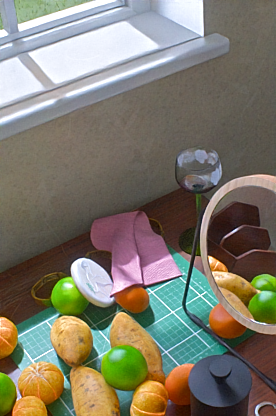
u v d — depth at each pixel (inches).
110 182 42.61
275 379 31.97
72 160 39.91
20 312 36.82
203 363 28.50
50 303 36.56
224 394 27.14
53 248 40.84
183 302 35.40
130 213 41.35
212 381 27.71
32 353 34.30
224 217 31.44
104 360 30.29
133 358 29.89
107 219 41.39
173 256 39.28
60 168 39.70
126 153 42.09
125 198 44.13
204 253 32.88
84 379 30.53
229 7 40.55
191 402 28.33
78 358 31.30
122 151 41.81
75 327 32.42
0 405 30.27
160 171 44.68
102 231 41.24
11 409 31.01
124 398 31.69
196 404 27.65
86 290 34.75
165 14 43.37
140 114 41.05
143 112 41.11
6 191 38.31
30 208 39.99
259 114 47.39
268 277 29.87
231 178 49.33
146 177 44.22
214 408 26.96
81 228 43.27
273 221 29.11
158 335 34.64
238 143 47.73
